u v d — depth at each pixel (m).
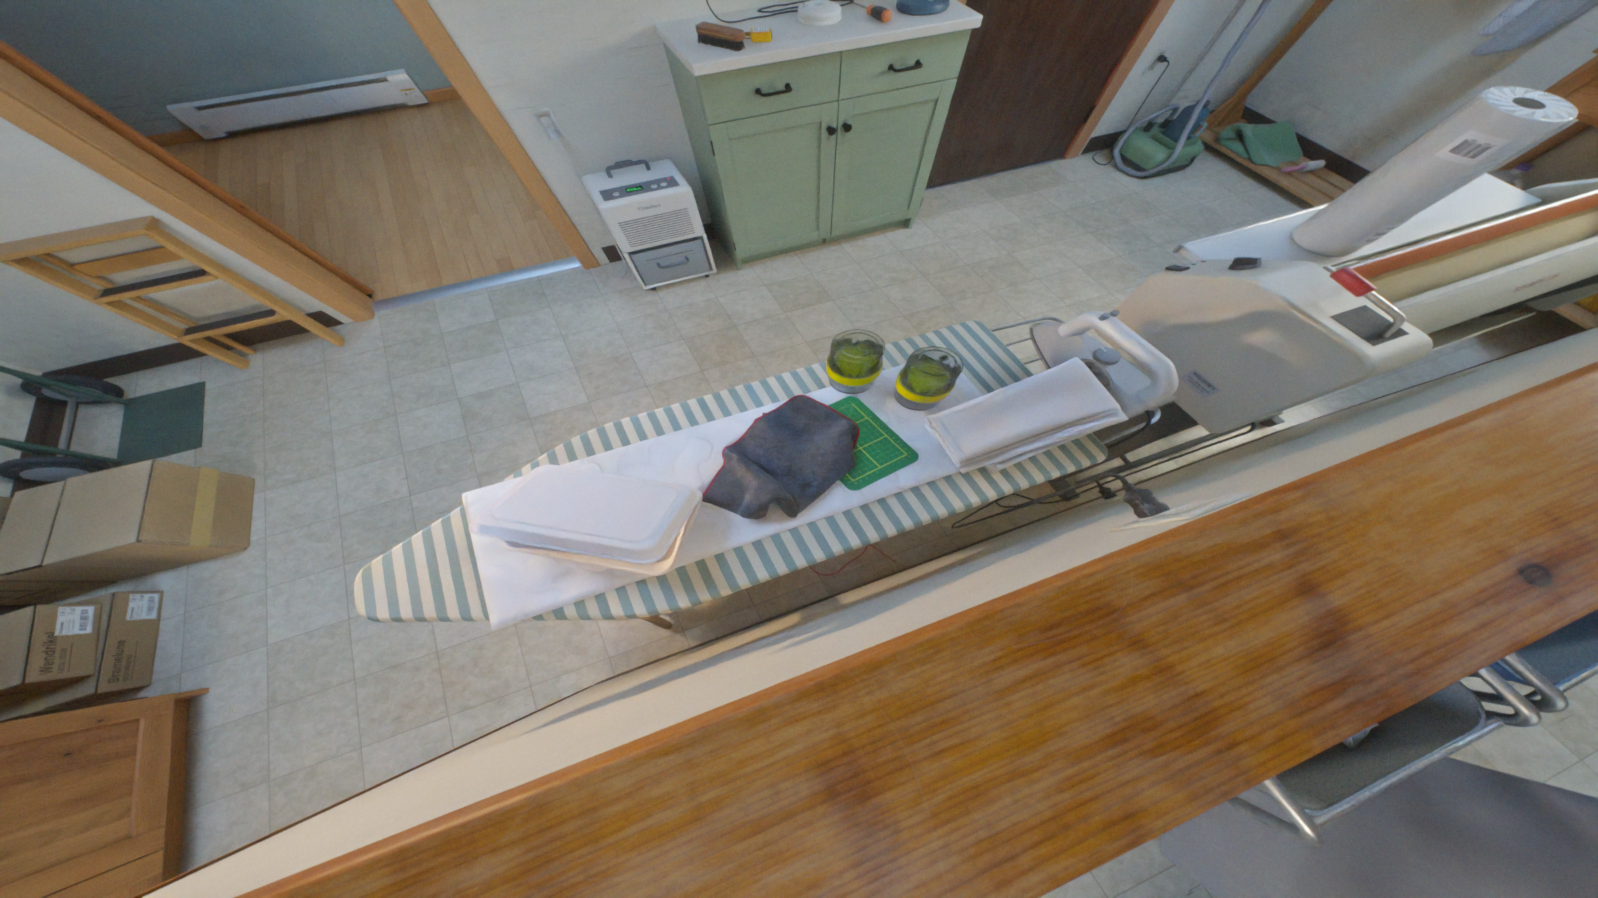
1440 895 0.667
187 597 1.412
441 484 1.588
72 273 1.437
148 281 1.476
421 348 1.870
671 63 1.423
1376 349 0.649
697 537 0.636
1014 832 0.212
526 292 2.017
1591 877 0.561
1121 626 0.254
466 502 0.660
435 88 2.712
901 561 1.461
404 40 2.479
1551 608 0.258
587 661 1.327
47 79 1.147
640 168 1.631
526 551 0.586
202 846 1.133
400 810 0.361
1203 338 0.829
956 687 0.240
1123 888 1.095
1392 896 0.712
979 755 0.226
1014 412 0.629
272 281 1.669
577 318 1.945
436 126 2.634
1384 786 0.655
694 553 0.625
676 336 1.898
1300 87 2.336
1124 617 0.256
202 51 2.275
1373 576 0.266
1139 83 2.176
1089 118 2.259
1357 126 2.233
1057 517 1.232
